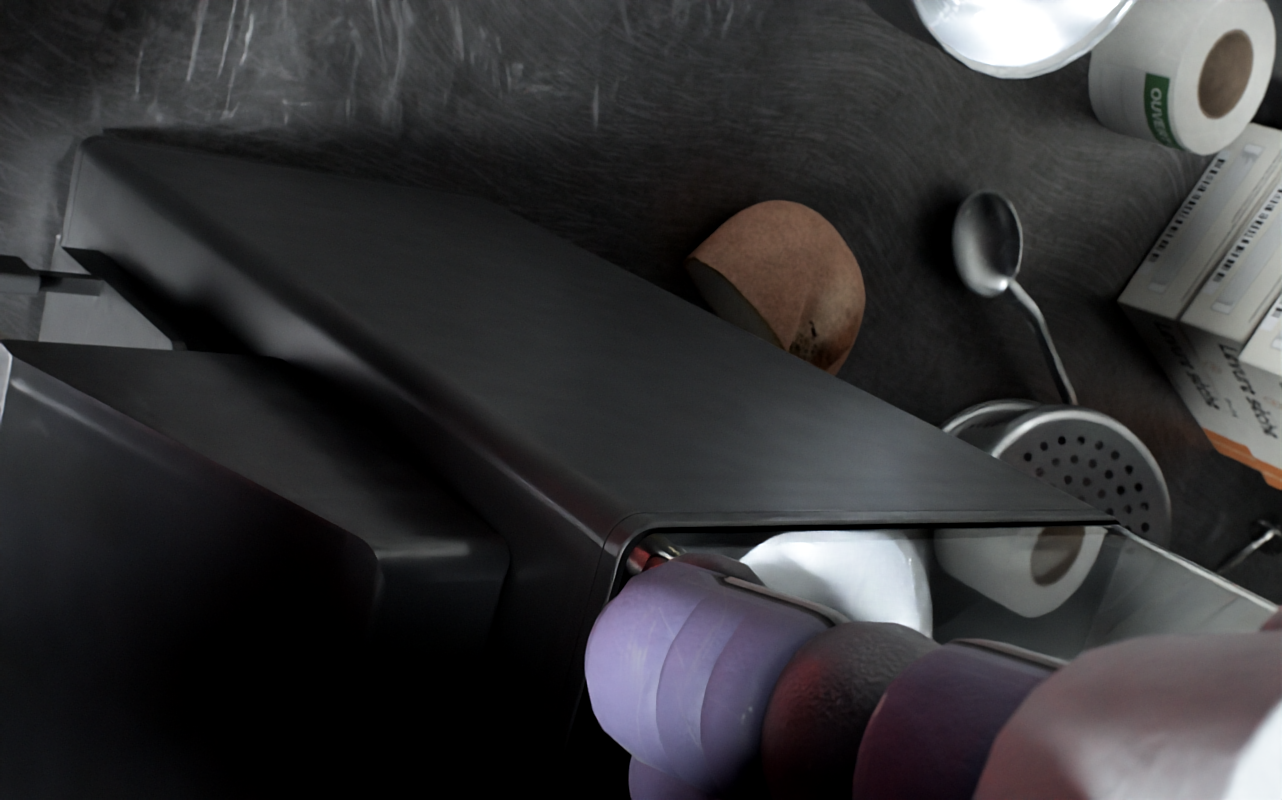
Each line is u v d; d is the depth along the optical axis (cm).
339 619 23.5
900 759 8.8
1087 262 72.5
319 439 26.9
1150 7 65.4
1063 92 66.9
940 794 8.5
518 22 48.9
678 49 53.2
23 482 26.9
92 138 40.9
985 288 67.4
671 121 54.1
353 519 23.7
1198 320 71.8
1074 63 66.6
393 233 39.0
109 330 34.8
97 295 35.4
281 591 24.0
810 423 31.4
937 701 8.8
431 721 24.6
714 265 54.3
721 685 10.0
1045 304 71.6
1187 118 65.3
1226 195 74.4
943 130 63.0
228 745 24.9
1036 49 55.2
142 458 25.4
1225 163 75.2
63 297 38.2
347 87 46.1
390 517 24.2
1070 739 5.6
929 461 31.0
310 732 23.9
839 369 64.4
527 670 24.1
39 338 39.5
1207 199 74.8
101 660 26.3
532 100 50.3
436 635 24.0
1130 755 5.2
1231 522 90.7
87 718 26.6
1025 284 70.1
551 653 23.6
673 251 56.4
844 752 9.3
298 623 23.9
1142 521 65.6
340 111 46.2
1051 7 57.0
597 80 51.6
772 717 9.7
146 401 26.4
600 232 54.0
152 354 29.0
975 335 69.2
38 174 41.5
